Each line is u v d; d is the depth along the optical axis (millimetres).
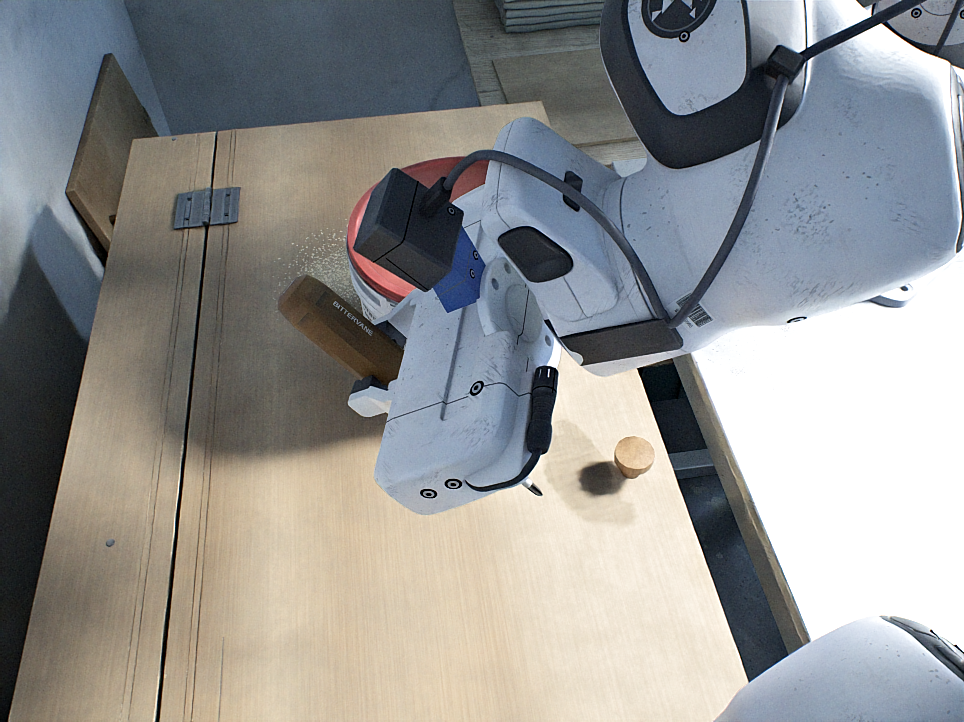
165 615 598
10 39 1029
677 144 330
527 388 385
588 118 1204
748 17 307
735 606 1454
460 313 430
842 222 306
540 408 372
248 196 911
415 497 391
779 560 641
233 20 1595
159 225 880
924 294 829
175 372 747
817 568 637
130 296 811
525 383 388
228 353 761
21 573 893
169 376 744
